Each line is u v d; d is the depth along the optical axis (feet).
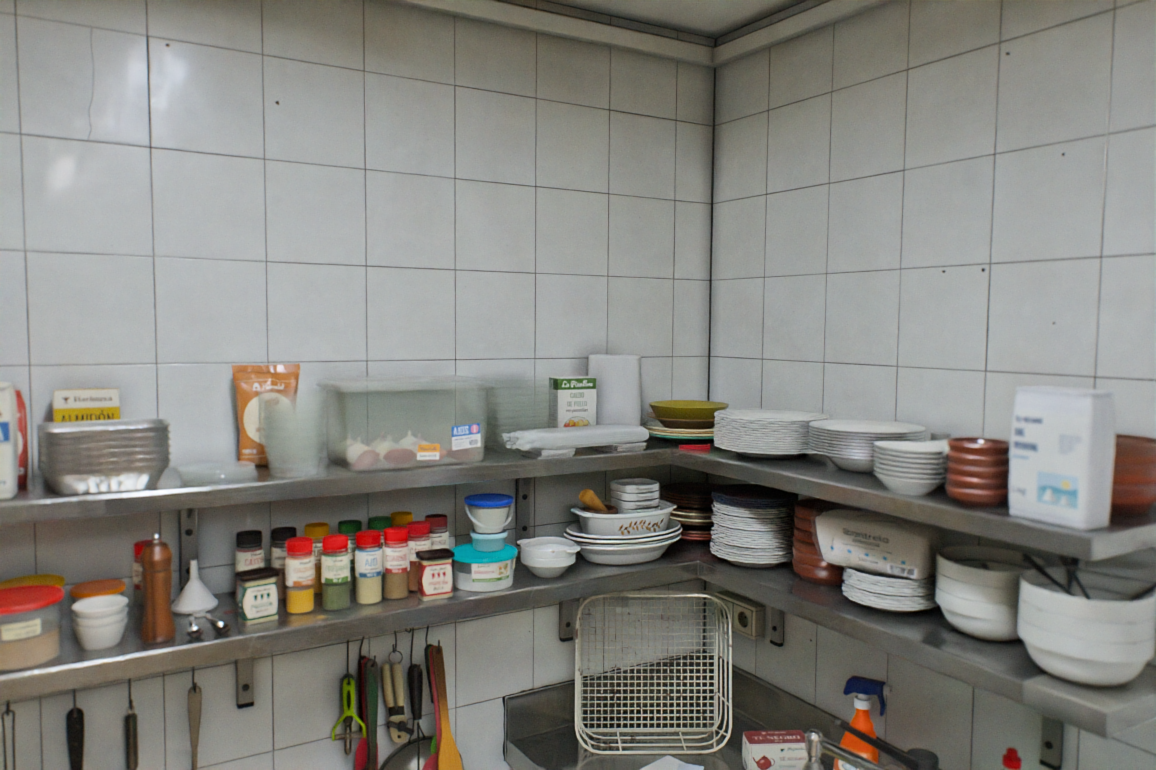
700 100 7.619
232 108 5.699
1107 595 4.740
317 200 6.010
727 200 7.580
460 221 6.554
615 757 6.781
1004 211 5.408
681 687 7.235
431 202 6.428
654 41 7.236
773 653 7.253
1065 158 5.081
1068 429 4.134
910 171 5.980
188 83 5.559
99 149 5.333
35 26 5.132
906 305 6.038
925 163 5.879
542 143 6.861
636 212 7.353
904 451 4.887
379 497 6.369
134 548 5.333
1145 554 4.774
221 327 5.748
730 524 6.462
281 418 5.758
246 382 5.652
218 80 5.647
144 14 5.411
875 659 6.355
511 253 6.785
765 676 7.344
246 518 5.905
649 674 7.228
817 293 6.727
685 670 7.875
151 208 5.498
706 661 7.250
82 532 5.417
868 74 6.261
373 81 6.155
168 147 5.523
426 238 6.426
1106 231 4.898
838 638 6.648
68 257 5.286
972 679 4.758
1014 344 5.376
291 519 6.057
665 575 6.589
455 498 6.678
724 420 6.255
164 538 5.655
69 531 5.381
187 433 5.684
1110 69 4.860
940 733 5.908
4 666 4.531
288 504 6.040
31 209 5.177
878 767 5.383
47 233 5.225
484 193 6.638
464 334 6.628
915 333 5.982
